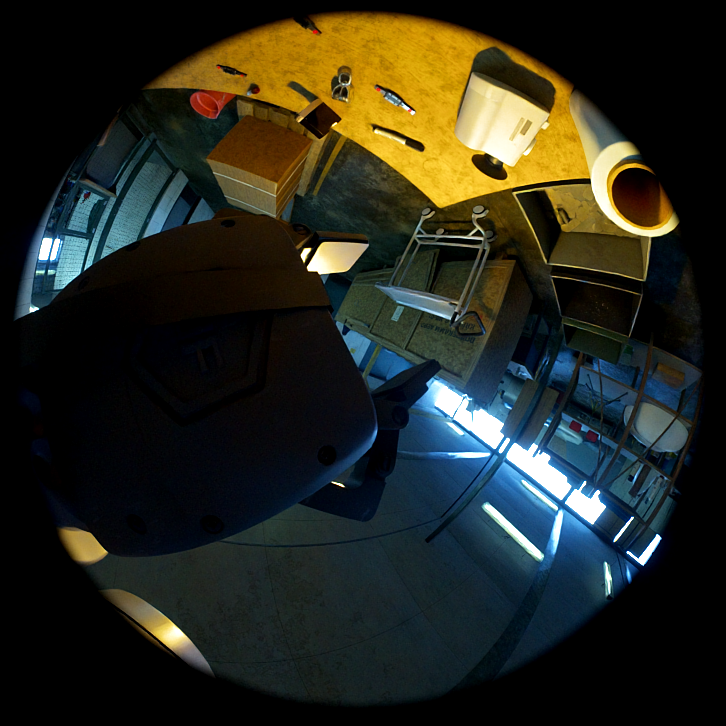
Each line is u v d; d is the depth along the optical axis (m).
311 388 0.051
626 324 0.455
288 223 3.002
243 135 0.693
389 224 2.078
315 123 0.244
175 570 0.471
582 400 3.415
